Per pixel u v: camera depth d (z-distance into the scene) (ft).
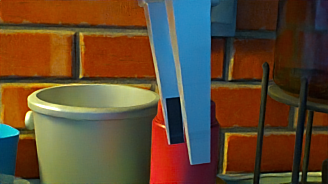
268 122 2.476
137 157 1.784
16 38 2.189
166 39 1.145
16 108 2.250
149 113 1.753
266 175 2.430
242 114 2.444
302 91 1.676
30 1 2.171
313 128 2.539
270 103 2.458
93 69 2.274
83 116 1.650
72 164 1.720
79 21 2.223
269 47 2.402
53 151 1.740
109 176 1.738
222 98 2.410
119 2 2.238
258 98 2.442
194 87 0.898
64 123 1.688
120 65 2.293
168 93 1.155
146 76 2.324
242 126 2.456
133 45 2.285
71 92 2.063
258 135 2.053
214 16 2.251
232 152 2.475
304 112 1.689
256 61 2.404
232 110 2.431
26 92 2.244
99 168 1.721
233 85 2.417
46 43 2.215
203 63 0.890
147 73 2.322
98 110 1.657
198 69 0.891
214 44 2.350
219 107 2.416
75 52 2.253
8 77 2.216
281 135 2.503
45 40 2.212
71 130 1.687
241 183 2.350
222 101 2.413
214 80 2.395
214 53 2.359
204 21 0.873
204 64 0.891
